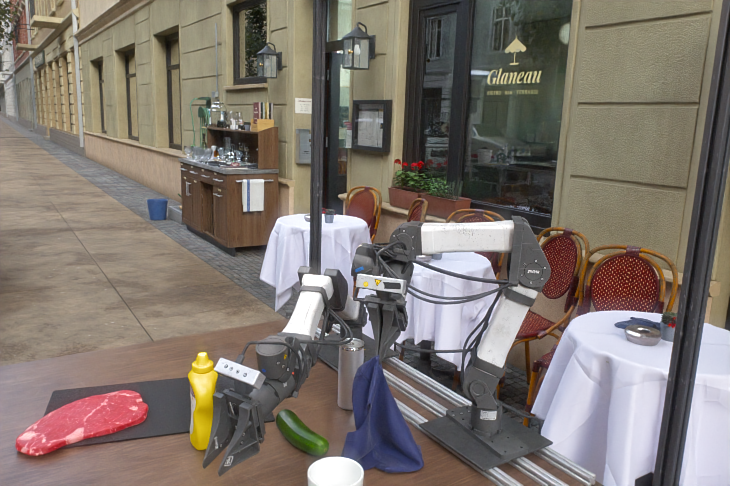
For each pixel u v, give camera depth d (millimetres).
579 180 3206
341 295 1368
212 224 6735
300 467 1155
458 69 4088
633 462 1846
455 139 4171
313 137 1916
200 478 1108
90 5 16121
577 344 2021
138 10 11391
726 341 2068
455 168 4195
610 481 1843
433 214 4212
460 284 2882
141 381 1498
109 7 12892
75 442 1206
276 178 6321
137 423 1273
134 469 1129
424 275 2867
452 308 2862
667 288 2804
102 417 1271
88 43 16728
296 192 6288
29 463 1136
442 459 1200
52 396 1395
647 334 1994
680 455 989
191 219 7213
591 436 2019
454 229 1164
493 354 1195
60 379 1493
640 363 1839
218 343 1765
